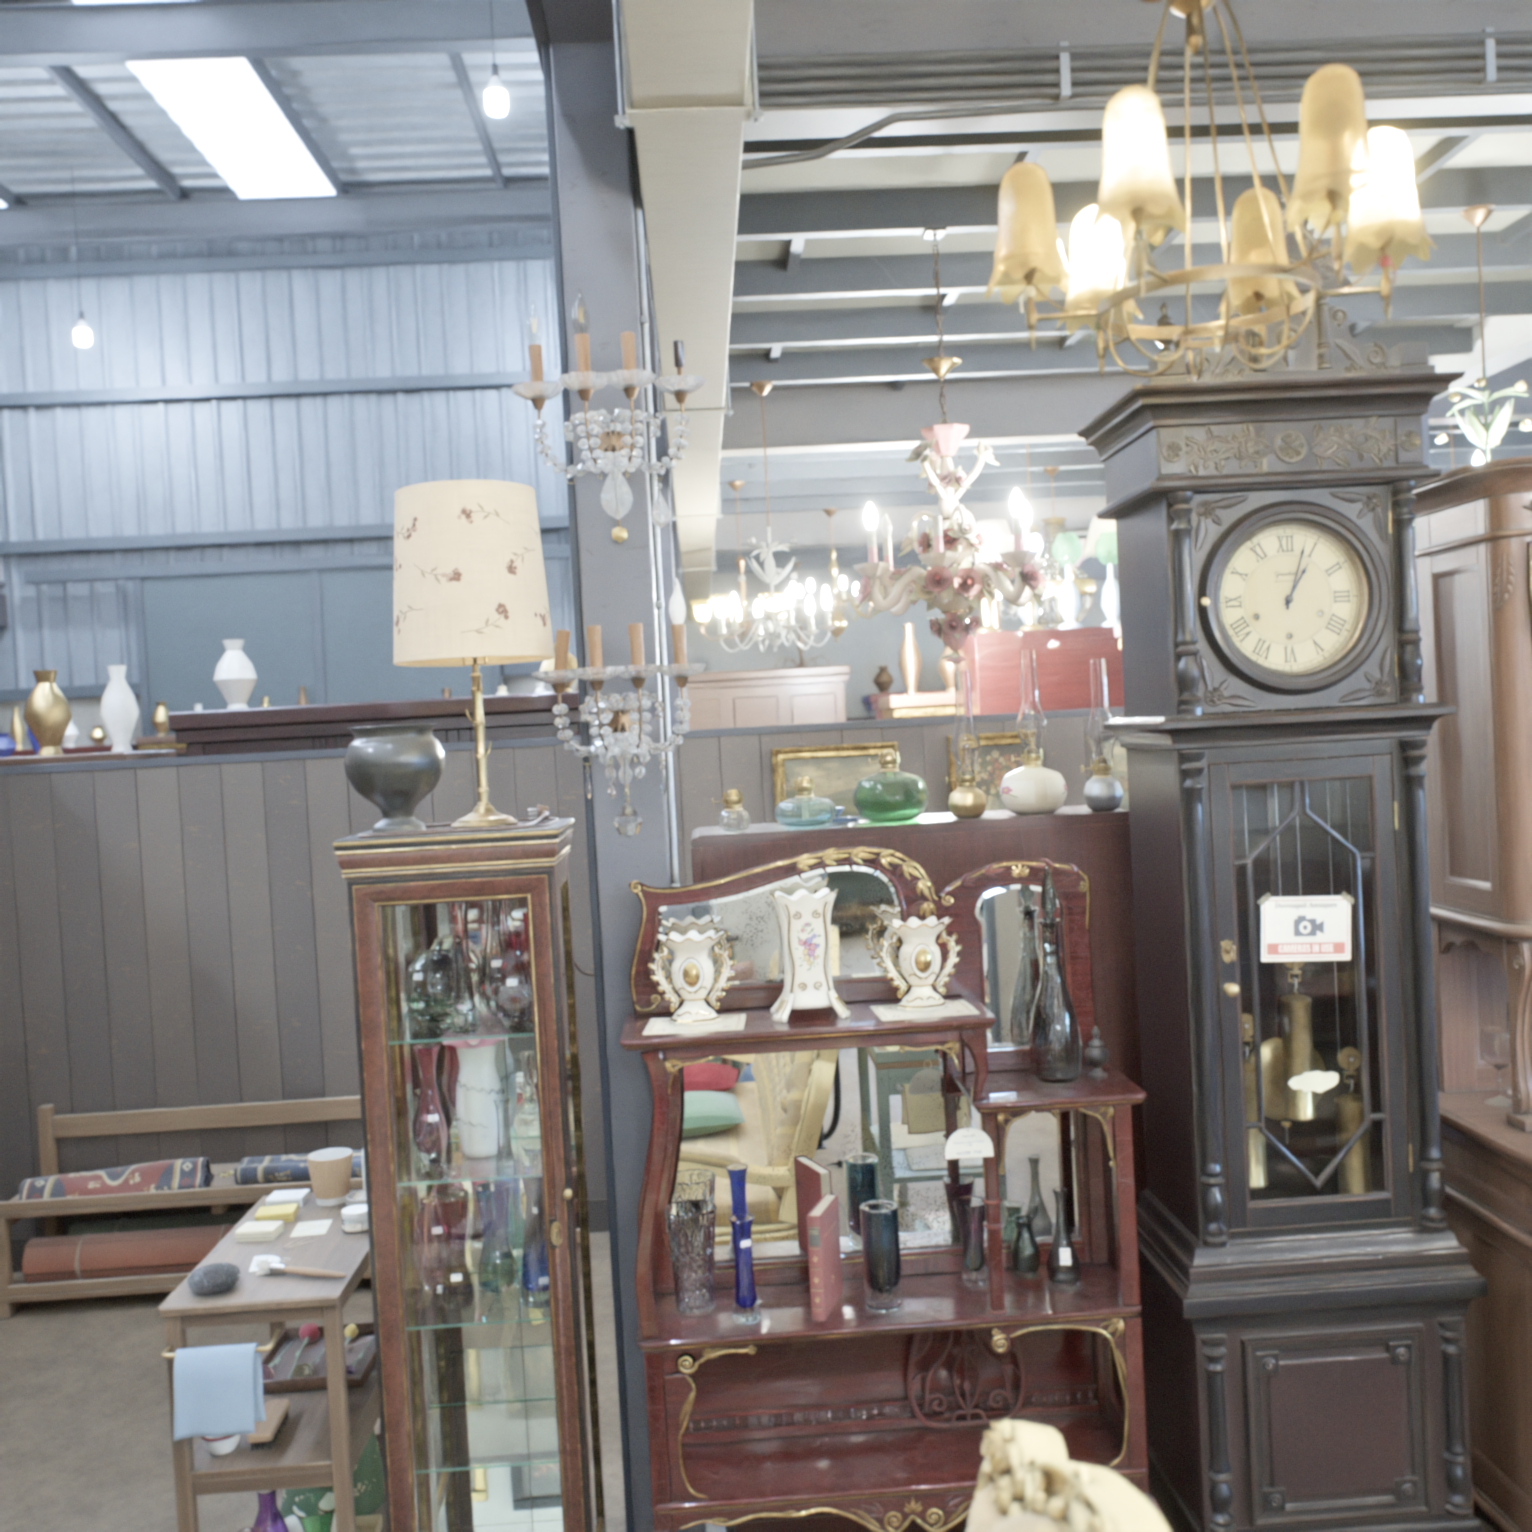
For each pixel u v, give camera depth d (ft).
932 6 10.097
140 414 45.762
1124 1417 9.090
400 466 46.114
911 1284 9.555
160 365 45.674
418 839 9.098
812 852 10.564
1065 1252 9.326
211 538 45.561
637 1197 9.962
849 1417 9.742
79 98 37.151
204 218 44.463
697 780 17.785
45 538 45.741
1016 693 25.056
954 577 13.778
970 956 9.676
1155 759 9.408
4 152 41.140
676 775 17.773
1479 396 14.345
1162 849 9.365
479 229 44.962
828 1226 9.205
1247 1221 9.056
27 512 45.698
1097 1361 9.742
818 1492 8.955
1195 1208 9.098
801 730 17.821
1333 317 8.849
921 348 19.925
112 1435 13.141
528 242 46.231
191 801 17.508
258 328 45.900
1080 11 10.146
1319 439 8.896
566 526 46.066
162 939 17.530
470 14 33.115
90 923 17.486
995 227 14.080
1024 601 14.305
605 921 9.909
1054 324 18.027
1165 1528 4.553
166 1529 11.482
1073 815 10.647
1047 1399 9.765
